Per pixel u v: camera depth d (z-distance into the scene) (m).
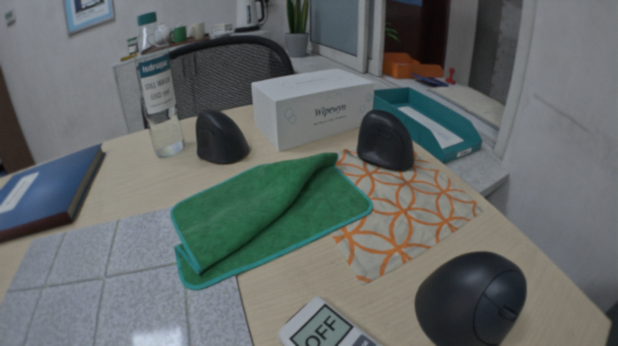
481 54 2.467
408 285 0.207
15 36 0.858
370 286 0.210
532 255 0.206
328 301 0.200
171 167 0.370
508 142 0.460
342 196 0.309
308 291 0.209
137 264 0.214
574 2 0.217
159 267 0.215
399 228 0.265
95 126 1.480
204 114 0.364
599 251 0.235
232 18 1.609
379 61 0.972
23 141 1.143
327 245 0.252
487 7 2.163
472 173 0.444
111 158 0.398
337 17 1.138
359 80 0.452
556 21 0.263
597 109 0.227
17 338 0.106
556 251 0.331
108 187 0.323
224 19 1.590
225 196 0.308
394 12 1.980
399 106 0.715
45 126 1.248
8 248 0.186
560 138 0.311
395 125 0.337
